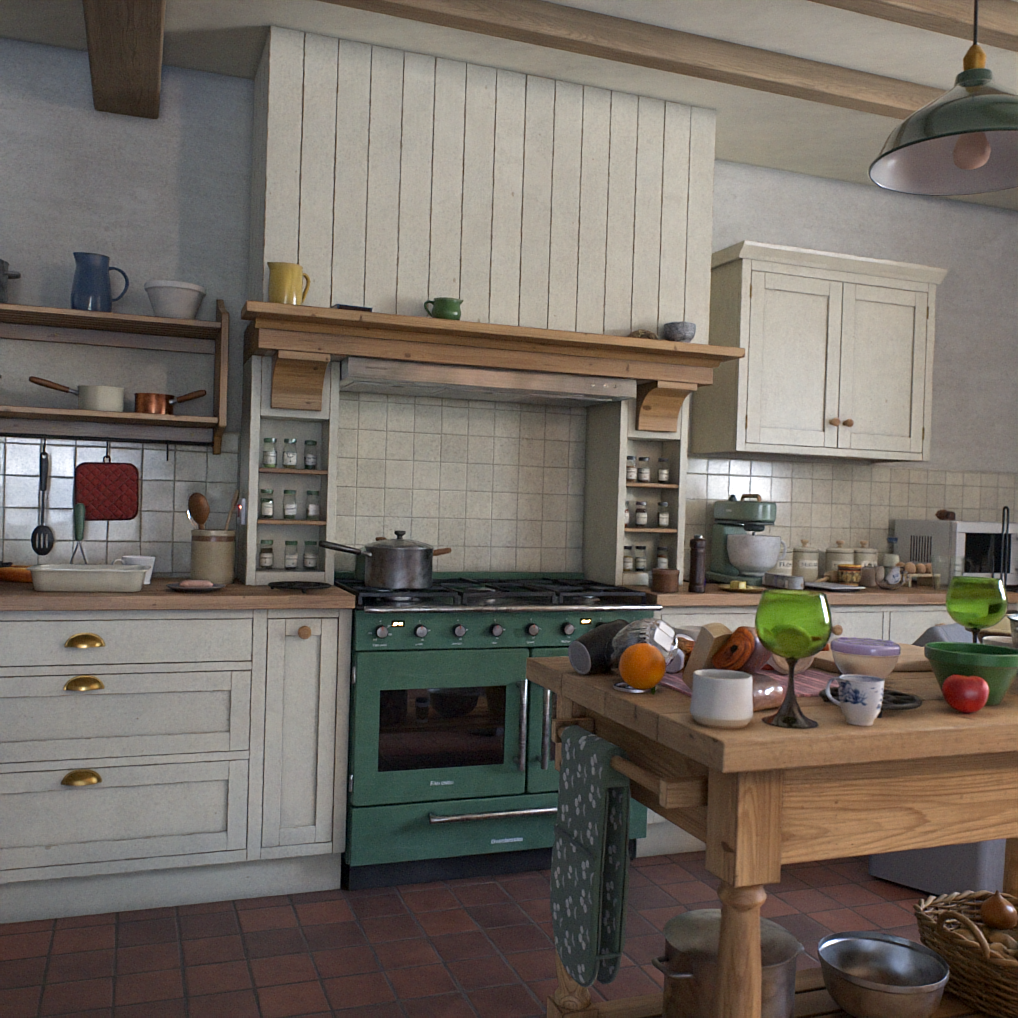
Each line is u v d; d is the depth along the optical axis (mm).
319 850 2996
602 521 3741
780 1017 1743
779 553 3795
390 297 3174
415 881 3130
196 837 2872
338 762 3010
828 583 3829
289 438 3346
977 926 2139
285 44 3043
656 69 3256
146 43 2759
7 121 3179
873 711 1408
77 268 3106
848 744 1364
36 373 3225
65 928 2732
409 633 3041
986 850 3048
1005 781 1532
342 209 3115
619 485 3625
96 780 2761
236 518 3444
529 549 3823
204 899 2932
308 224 3080
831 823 1421
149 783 2824
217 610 2878
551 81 3348
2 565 2806
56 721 2744
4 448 3190
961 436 4554
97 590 2818
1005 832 1535
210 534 3166
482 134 3268
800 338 3856
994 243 4596
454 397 3623
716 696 1369
